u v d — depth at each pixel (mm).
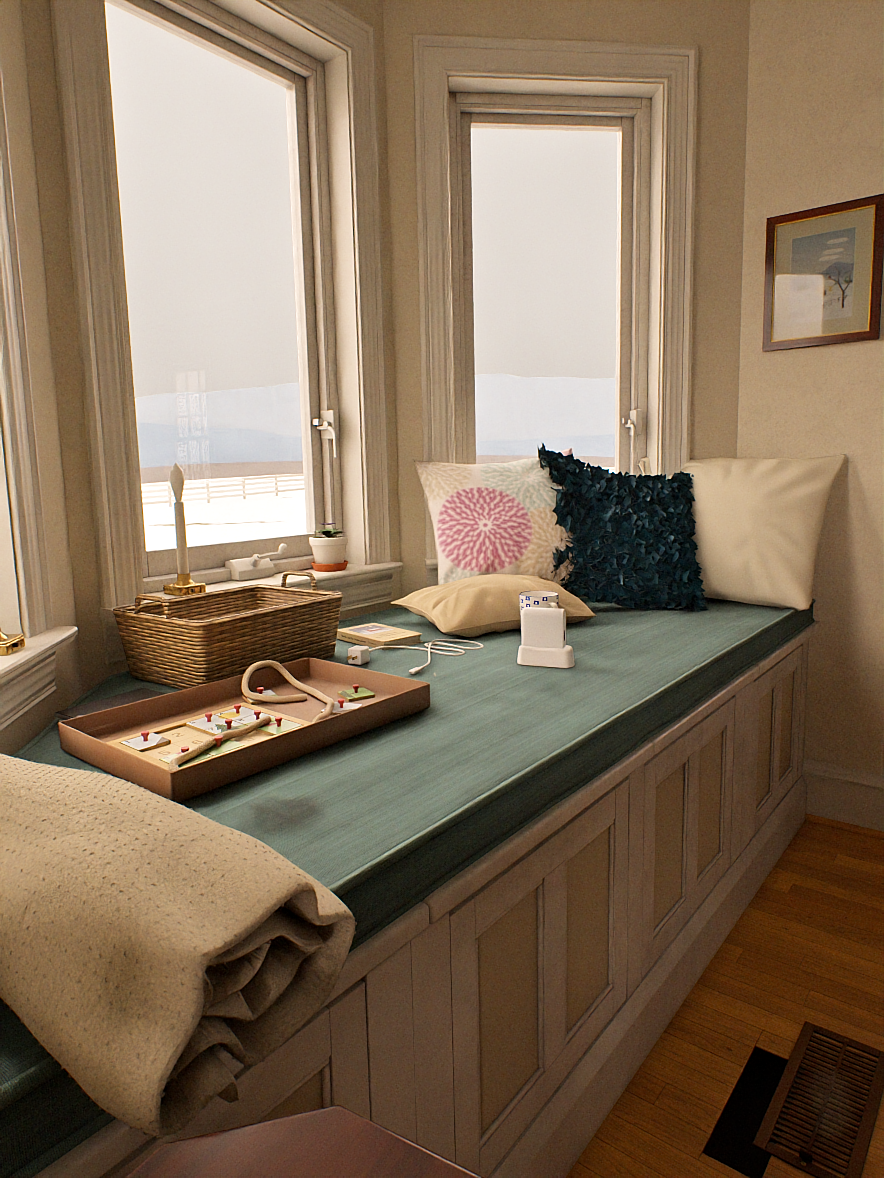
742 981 1570
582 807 1076
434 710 1230
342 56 1930
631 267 2284
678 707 1365
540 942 1076
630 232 2270
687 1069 1345
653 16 2093
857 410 2076
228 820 859
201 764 913
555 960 1109
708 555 2079
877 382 2039
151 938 467
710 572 2075
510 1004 1032
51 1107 514
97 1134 535
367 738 1113
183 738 1090
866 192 2002
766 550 2019
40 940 495
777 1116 1239
